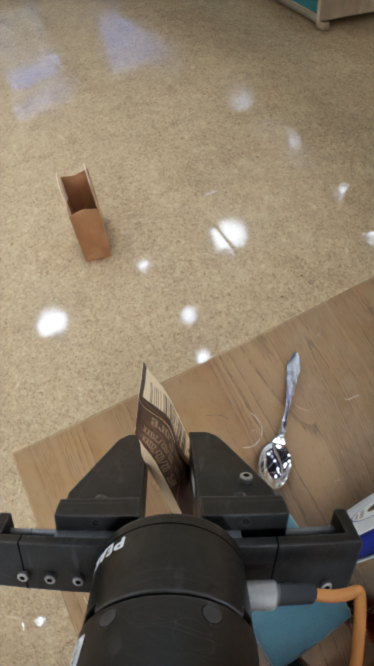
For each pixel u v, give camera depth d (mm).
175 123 1487
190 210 1388
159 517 135
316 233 1172
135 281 1422
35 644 1293
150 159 1499
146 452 191
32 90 1869
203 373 538
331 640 395
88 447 583
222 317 1271
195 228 1367
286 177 1248
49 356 1495
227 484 166
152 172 1483
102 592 122
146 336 1367
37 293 1570
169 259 1386
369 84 1111
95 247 1442
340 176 1151
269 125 1307
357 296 460
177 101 1506
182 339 1314
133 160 1530
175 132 1478
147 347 1358
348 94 1158
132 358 1371
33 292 1578
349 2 1036
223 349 1252
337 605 359
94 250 1454
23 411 1490
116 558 130
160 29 1645
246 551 131
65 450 595
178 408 543
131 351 1378
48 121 1765
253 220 1280
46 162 1705
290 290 1187
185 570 110
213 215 1347
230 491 161
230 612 97
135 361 1365
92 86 1716
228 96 1408
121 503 162
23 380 1515
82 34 1854
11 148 1811
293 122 1262
